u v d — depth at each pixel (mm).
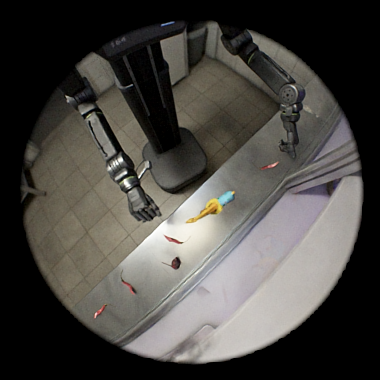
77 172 1424
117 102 1575
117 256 1257
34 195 1393
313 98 681
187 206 590
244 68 1498
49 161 1464
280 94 439
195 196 596
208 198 593
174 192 1250
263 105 1513
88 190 1382
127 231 1298
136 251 561
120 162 435
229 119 1486
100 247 1275
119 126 1509
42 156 1483
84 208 1349
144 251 561
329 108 668
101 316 512
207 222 575
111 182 1391
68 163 1448
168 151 1157
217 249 539
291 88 402
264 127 649
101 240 1287
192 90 1572
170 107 764
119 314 514
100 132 439
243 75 1580
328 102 677
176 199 1341
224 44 482
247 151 628
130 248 1268
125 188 435
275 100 1520
